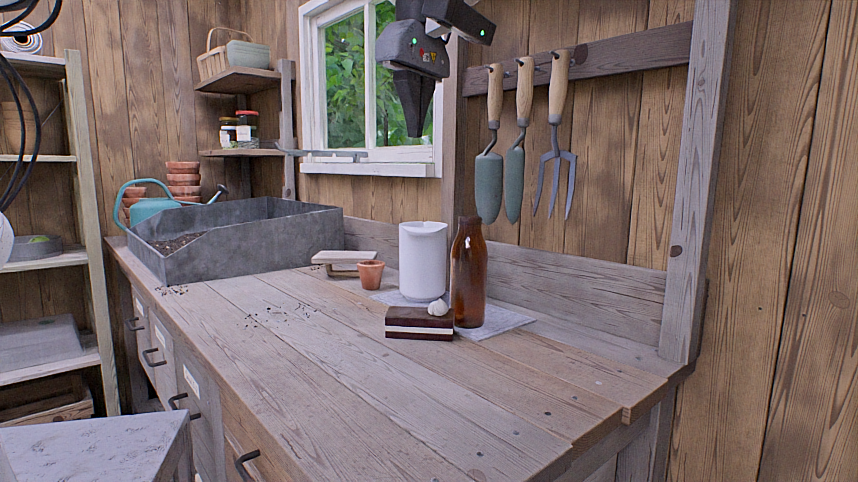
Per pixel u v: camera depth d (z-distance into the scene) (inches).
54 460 25.32
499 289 39.71
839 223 22.78
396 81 20.77
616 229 31.87
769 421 25.98
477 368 26.39
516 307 38.01
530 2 35.39
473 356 28.06
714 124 24.62
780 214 24.61
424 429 20.18
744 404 26.87
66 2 65.27
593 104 32.20
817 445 24.37
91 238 58.67
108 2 68.46
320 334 31.39
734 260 26.52
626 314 31.06
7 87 62.45
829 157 22.81
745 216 25.87
